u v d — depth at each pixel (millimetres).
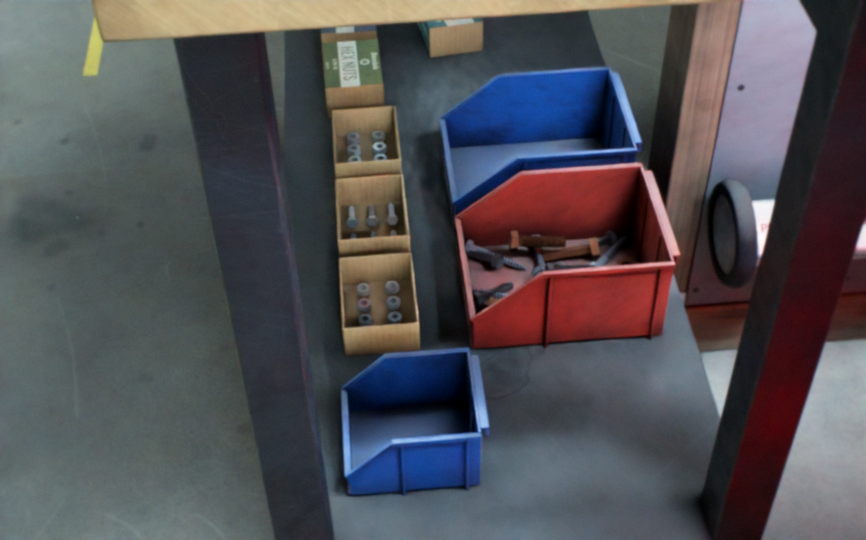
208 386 1550
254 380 823
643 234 1229
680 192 1366
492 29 1584
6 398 1543
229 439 1488
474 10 594
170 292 1672
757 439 923
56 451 1481
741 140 1323
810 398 1514
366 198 1336
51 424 1511
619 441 1103
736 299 1508
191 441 1487
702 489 1064
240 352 802
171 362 1580
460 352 1082
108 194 1823
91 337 1615
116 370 1572
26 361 1587
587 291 1137
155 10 578
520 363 1172
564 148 1395
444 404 1129
